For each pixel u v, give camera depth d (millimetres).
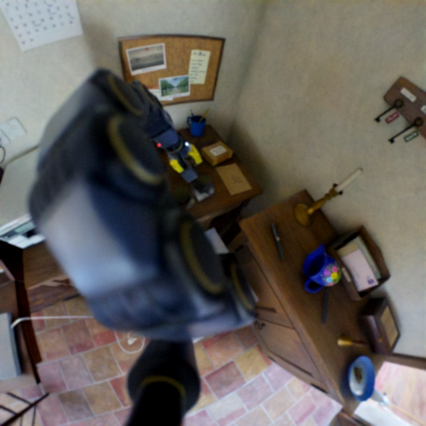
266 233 539
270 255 503
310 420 646
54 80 328
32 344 294
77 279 50
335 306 441
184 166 316
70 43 267
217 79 654
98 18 250
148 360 76
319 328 400
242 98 817
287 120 639
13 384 178
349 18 215
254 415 690
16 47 177
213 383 815
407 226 325
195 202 633
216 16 388
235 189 693
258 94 707
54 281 468
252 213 1212
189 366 79
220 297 64
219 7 356
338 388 290
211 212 624
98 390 634
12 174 369
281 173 812
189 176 309
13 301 306
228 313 73
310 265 494
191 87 644
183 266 50
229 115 930
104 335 857
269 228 550
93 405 562
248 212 1258
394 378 770
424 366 220
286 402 748
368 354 348
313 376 427
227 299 80
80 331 822
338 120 439
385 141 323
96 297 52
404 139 251
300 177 709
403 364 299
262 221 559
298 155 670
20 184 360
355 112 372
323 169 582
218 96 769
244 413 698
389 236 392
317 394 773
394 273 386
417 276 301
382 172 367
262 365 913
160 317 53
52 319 796
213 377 839
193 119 774
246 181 726
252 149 941
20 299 331
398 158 304
